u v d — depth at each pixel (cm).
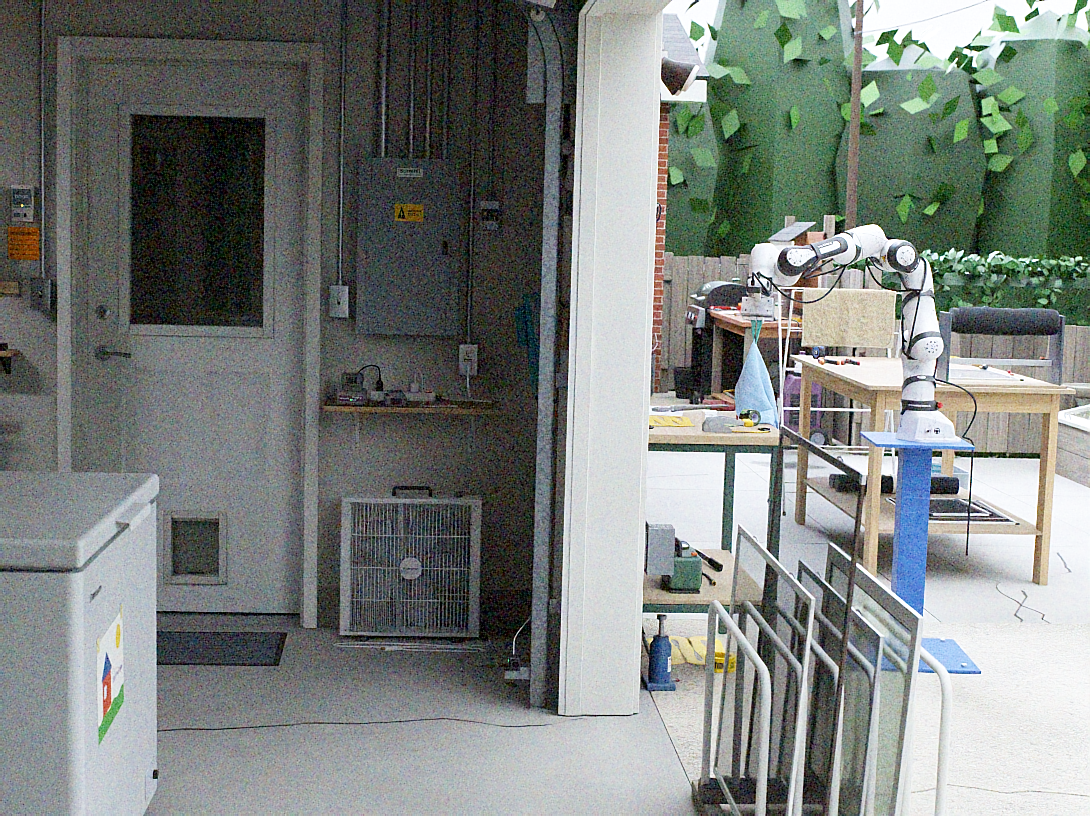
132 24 581.0
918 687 549.4
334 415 600.8
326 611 608.9
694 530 827.4
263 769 449.6
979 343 1120.8
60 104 580.2
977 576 732.8
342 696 521.3
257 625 608.6
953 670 568.0
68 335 589.6
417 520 588.9
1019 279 1618.8
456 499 589.4
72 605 325.1
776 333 1184.8
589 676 506.4
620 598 504.1
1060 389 702.7
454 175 582.5
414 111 585.5
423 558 594.3
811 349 1256.3
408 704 514.7
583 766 459.9
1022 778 458.5
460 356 596.1
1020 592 701.7
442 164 581.8
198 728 484.0
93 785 340.0
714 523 848.7
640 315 494.5
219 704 508.6
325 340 597.5
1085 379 1127.9
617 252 492.0
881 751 480.0
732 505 610.2
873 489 707.7
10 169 584.3
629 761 465.3
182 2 581.1
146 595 399.1
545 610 511.5
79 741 329.1
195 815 413.1
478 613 593.9
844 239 560.1
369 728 489.1
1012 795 444.2
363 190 581.3
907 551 581.5
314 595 605.5
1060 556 784.1
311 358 595.5
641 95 487.1
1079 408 1068.1
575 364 494.0
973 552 788.7
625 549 502.5
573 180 514.6
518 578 611.6
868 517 712.5
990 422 1127.5
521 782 445.2
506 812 422.0
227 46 581.3
